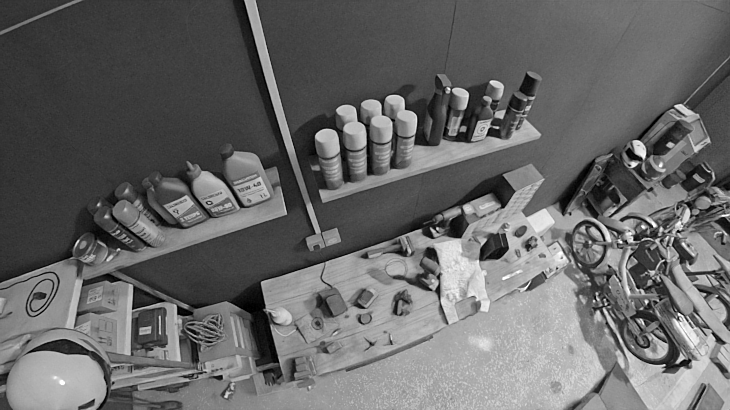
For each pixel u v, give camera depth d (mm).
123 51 415
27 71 334
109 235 741
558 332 2053
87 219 693
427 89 870
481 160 1385
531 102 885
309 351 1291
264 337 1632
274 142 824
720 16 1015
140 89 499
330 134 693
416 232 1710
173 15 415
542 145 1528
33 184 505
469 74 868
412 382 1930
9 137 393
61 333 522
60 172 528
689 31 1045
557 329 2072
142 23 395
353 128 705
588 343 1942
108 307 855
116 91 470
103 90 451
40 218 590
